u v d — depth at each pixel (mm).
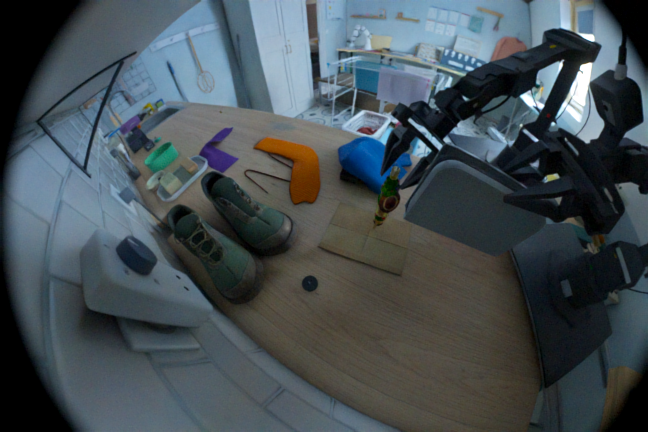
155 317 92
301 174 480
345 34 2851
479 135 2344
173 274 139
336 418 163
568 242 319
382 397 222
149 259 94
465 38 1903
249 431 80
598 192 86
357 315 302
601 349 158
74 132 177
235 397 109
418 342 271
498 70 167
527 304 280
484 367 229
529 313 270
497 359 233
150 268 96
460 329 276
